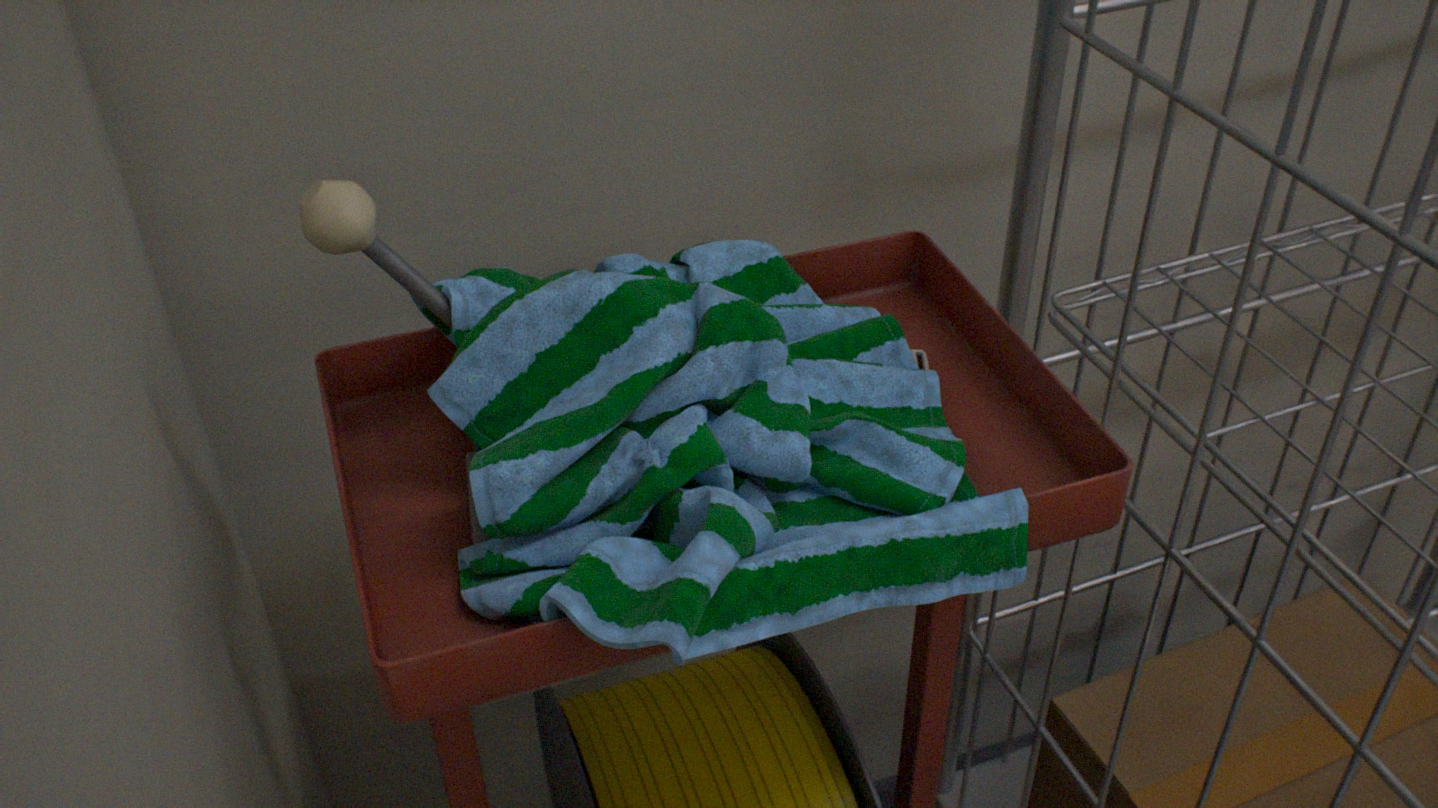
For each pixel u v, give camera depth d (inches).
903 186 41.04
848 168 39.95
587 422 26.55
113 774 18.67
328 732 46.77
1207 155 44.54
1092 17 33.42
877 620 53.50
